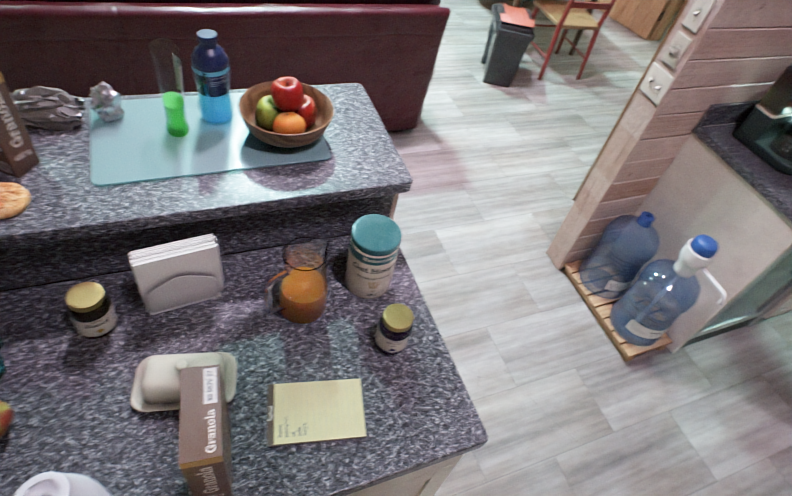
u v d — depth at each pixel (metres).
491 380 2.197
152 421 0.980
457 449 1.054
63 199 1.047
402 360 1.168
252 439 0.992
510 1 4.977
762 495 2.071
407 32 2.638
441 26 2.671
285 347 1.136
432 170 3.055
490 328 2.376
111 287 1.153
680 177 2.279
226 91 1.228
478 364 2.238
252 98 1.284
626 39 4.884
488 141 3.354
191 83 2.425
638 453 2.093
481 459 1.961
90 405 0.979
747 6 1.734
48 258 1.083
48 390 0.983
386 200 1.347
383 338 1.122
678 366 2.425
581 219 2.470
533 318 2.460
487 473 1.930
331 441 1.018
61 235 1.011
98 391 0.998
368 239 1.146
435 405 1.109
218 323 1.144
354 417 1.051
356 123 1.398
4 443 0.911
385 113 3.020
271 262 1.282
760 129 2.033
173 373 0.988
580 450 2.057
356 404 1.070
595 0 4.071
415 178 2.979
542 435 2.071
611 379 2.309
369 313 1.235
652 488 2.006
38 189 1.053
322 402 1.060
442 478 1.299
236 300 1.191
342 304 1.238
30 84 2.166
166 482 0.916
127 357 1.054
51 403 0.968
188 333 1.114
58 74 2.171
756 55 1.957
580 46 4.586
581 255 2.680
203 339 1.112
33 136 1.149
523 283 2.596
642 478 2.026
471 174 3.096
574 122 3.707
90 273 1.157
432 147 3.203
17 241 0.984
